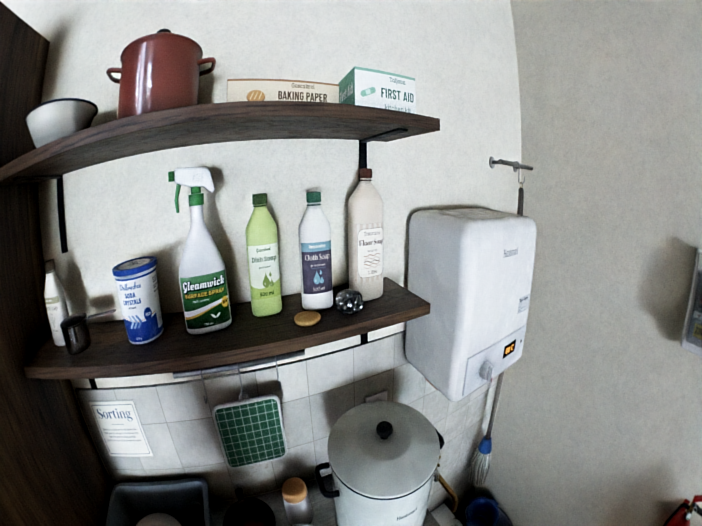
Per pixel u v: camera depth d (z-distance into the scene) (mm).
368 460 533
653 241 517
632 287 607
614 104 595
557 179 895
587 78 678
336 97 540
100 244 457
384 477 496
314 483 798
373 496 464
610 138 641
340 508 548
